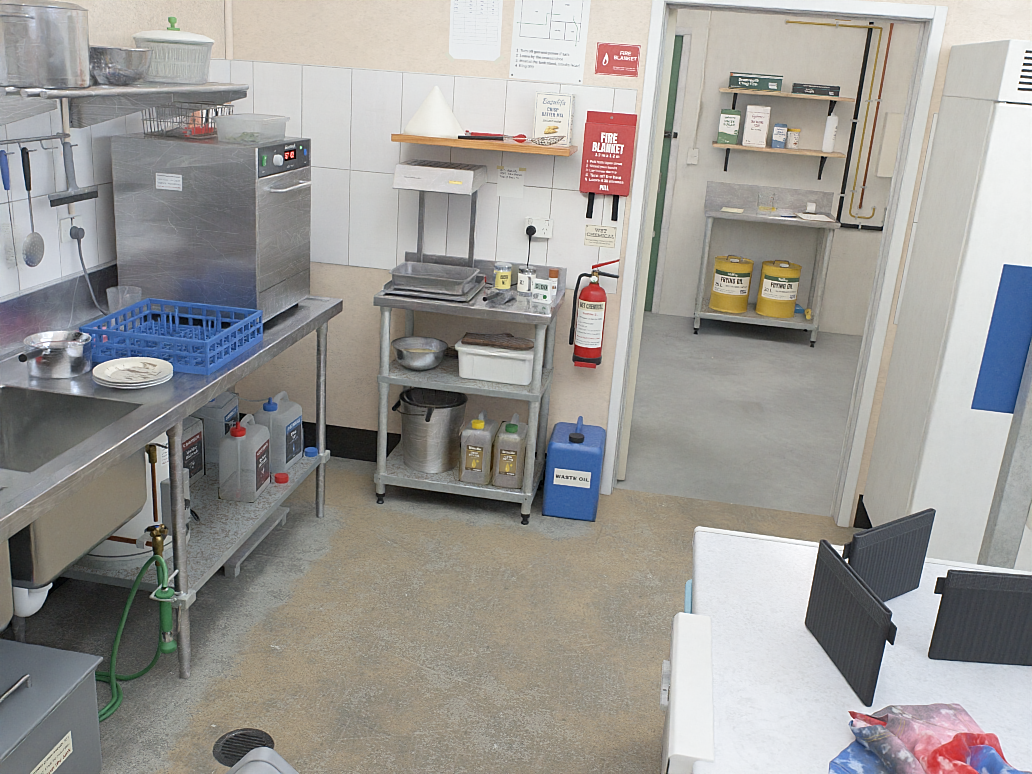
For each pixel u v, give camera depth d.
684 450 4.993
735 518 4.270
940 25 3.617
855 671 1.595
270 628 3.226
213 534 3.211
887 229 3.951
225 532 3.230
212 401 3.688
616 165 3.943
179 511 2.761
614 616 3.443
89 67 2.651
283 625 3.248
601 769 2.688
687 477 4.665
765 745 1.460
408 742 2.740
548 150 3.745
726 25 7.030
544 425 4.311
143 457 2.610
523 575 3.673
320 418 3.861
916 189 3.816
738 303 7.182
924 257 3.664
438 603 3.445
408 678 3.021
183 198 3.194
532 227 4.053
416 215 4.193
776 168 7.261
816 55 6.984
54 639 3.081
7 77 2.504
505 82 3.964
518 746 2.756
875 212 7.230
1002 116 3.008
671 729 1.483
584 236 4.091
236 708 2.827
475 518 4.098
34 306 2.990
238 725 2.757
